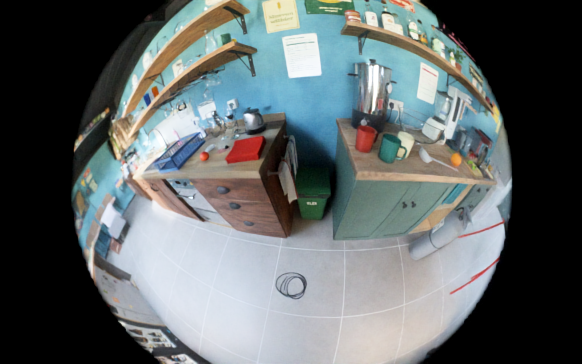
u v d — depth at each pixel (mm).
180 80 445
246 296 788
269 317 653
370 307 582
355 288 739
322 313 644
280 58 560
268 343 468
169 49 266
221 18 248
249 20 335
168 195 977
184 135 1057
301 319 628
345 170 677
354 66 414
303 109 810
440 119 399
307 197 961
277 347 440
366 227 780
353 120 617
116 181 1369
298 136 975
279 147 788
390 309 501
